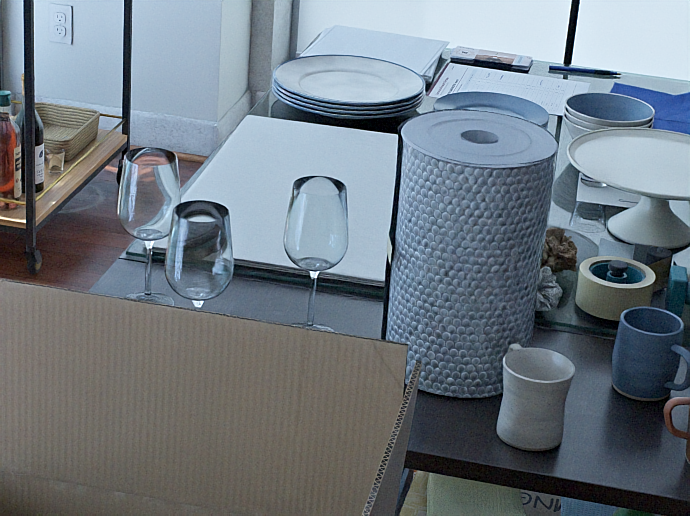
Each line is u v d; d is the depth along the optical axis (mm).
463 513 2450
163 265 2190
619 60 4809
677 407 1928
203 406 1685
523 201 1820
